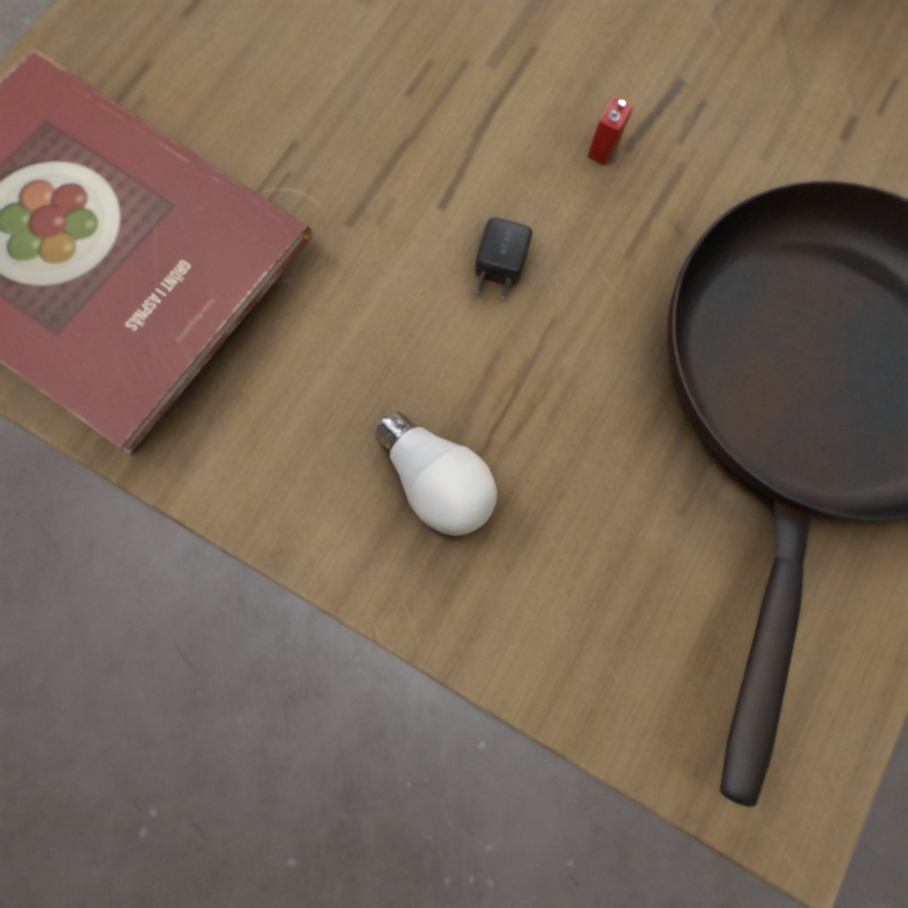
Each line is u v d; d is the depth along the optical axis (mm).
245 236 543
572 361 573
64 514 1421
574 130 626
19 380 552
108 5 639
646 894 1296
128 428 503
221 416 551
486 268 570
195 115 615
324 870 1286
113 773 1311
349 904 1274
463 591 526
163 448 543
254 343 567
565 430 559
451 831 1309
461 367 569
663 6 663
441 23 648
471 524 494
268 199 598
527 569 532
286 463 544
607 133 584
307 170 606
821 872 489
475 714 1360
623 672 517
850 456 559
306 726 1343
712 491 552
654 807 495
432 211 601
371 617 519
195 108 617
